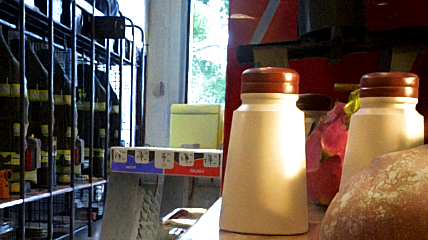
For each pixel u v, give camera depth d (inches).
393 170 12.91
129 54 320.74
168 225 29.20
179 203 111.63
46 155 213.95
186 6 469.95
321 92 47.57
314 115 30.59
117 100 302.20
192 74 1425.56
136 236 116.79
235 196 20.18
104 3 276.14
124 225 115.59
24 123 186.63
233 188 20.25
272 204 19.84
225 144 48.66
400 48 25.89
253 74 19.96
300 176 20.21
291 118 19.90
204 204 112.41
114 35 250.84
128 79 423.09
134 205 117.61
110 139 304.61
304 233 20.63
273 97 19.86
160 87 480.68
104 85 301.86
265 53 26.44
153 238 119.20
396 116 20.16
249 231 19.95
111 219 112.29
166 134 485.93
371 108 20.57
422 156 12.84
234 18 47.65
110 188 111.31
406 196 12.28
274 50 26.41
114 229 113.24
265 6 47.45
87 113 279.77
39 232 213.72
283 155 19.84
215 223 22.35
